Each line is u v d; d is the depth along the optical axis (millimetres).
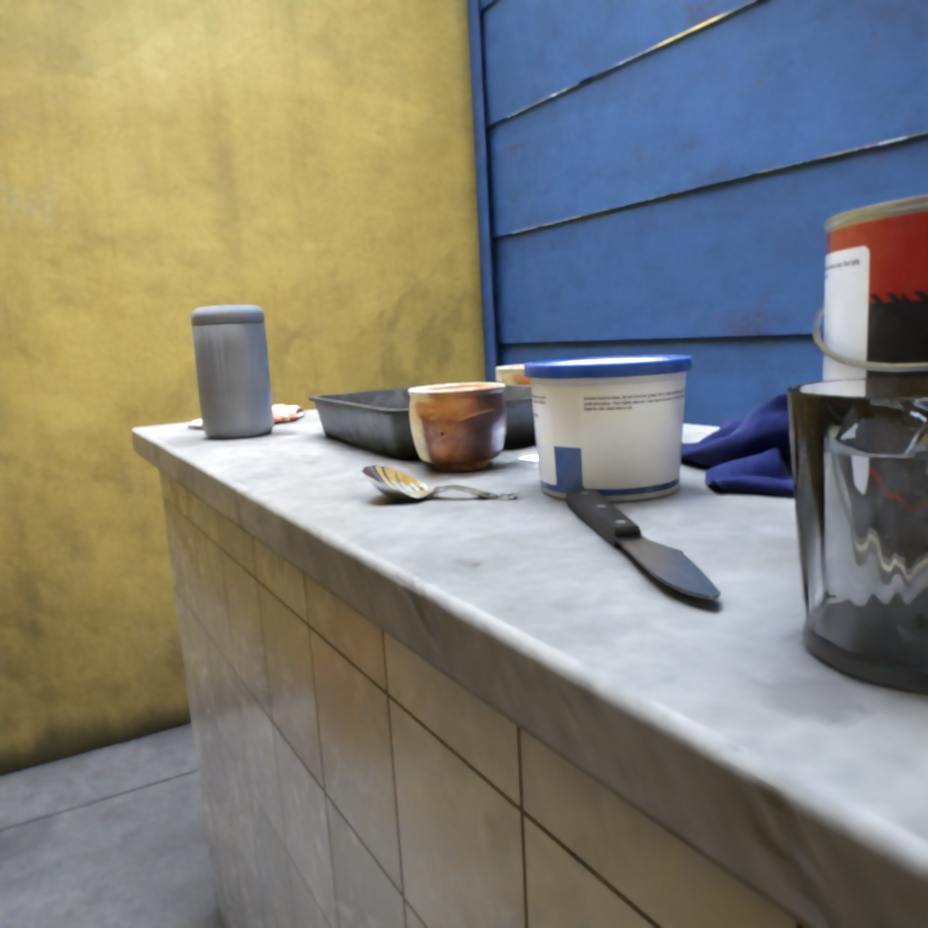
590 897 320
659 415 495
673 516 459
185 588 1125
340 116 2019
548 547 407
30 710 1806
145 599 1914
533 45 1973
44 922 1310
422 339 2226
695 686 241
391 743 494
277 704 740
